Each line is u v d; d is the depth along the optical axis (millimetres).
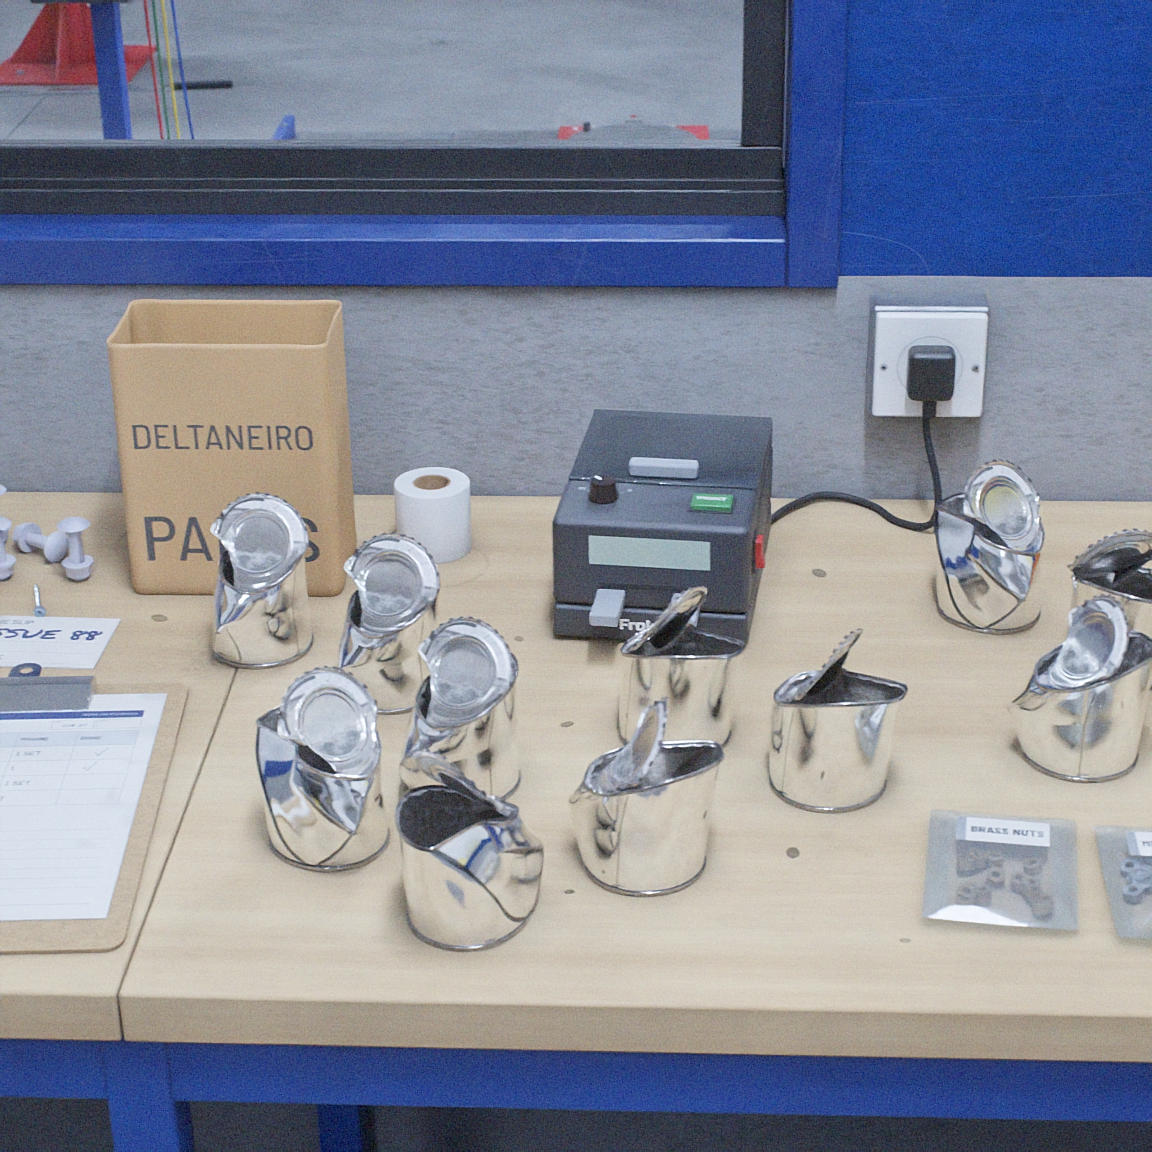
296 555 1687
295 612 1701
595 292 1881
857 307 1876
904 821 1512
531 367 1912
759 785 1552
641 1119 2246
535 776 1566
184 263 1875
